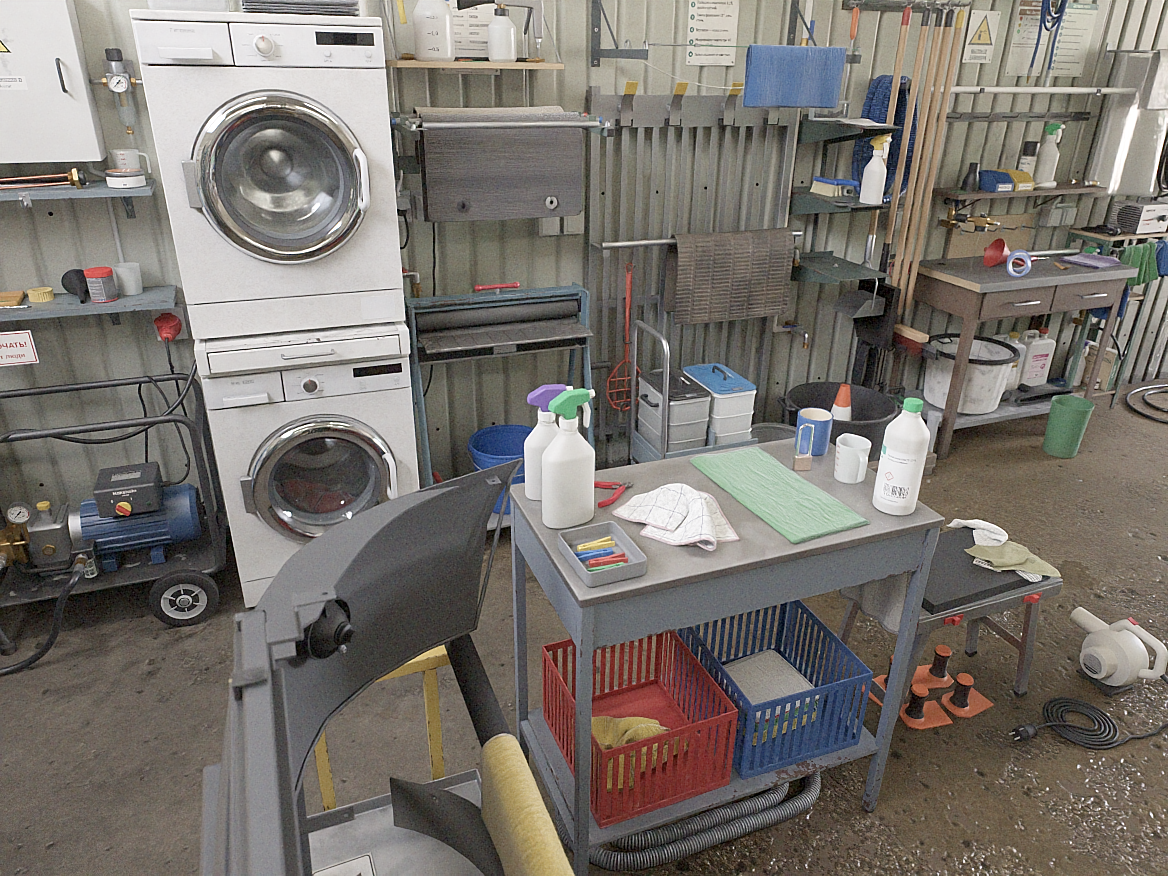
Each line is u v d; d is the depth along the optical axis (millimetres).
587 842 1710
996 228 3888
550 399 1669
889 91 3294
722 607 1593
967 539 2356
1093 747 2277
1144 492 3657
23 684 2428
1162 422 4371
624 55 2751
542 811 1214
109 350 2772
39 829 1983
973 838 2012
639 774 1741
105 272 2521
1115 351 4406
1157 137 4017
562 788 1859
